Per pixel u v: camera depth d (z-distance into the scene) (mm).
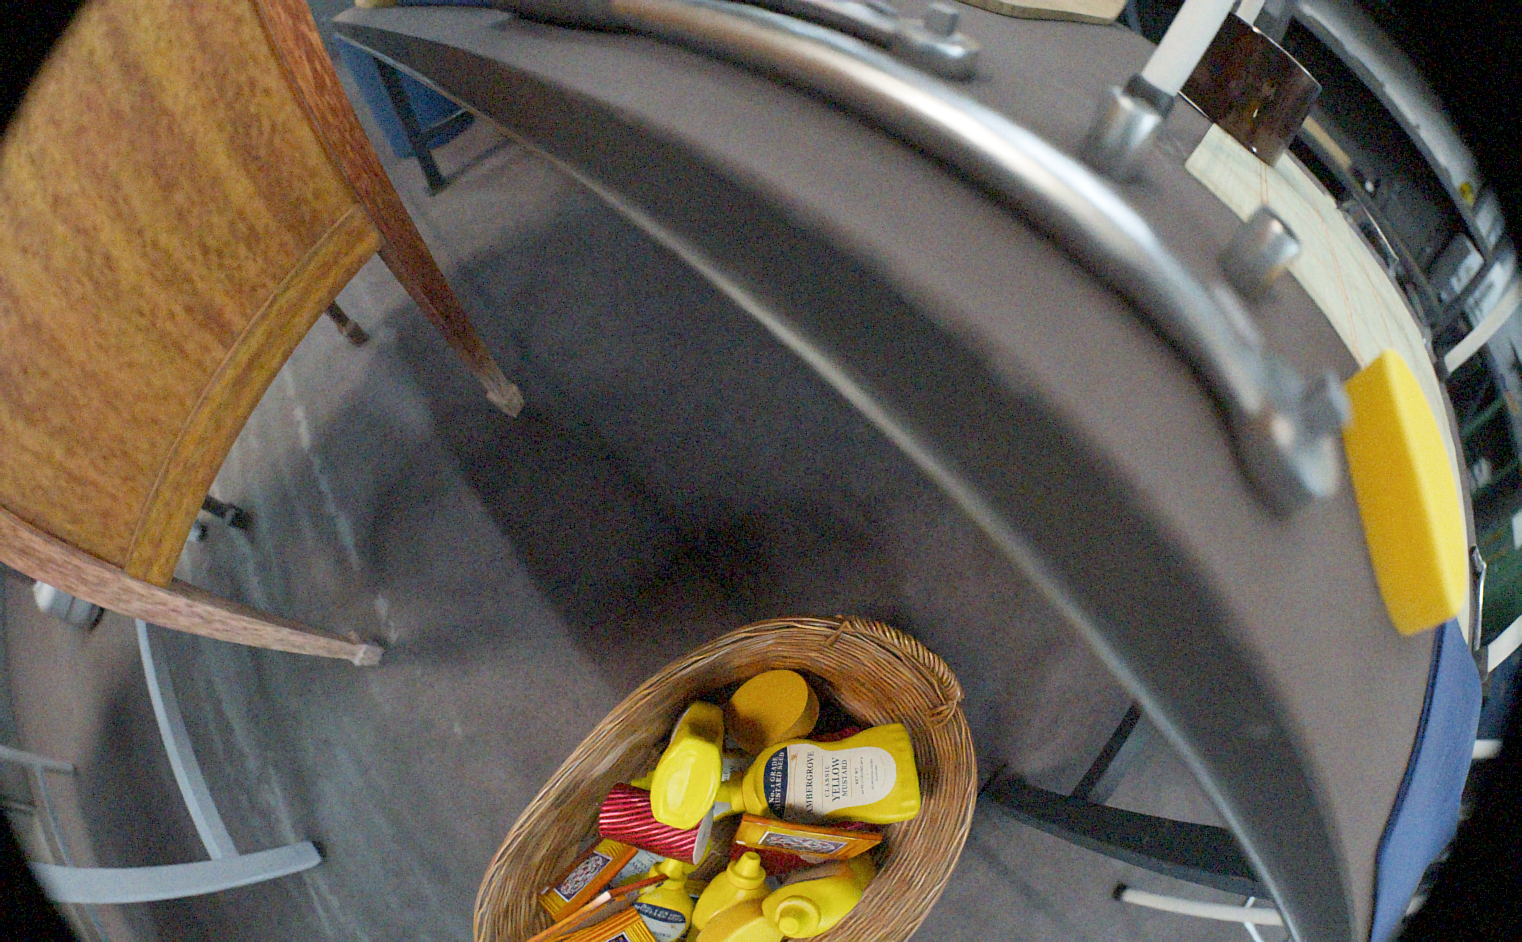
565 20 143
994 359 82
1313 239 131
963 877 471
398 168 1094
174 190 148
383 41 264
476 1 203
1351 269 133
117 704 440
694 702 486
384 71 660
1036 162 79
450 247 911
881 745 394
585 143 145
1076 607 99
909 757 375
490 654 593
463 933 421
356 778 503
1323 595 57
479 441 719
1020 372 78
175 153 131
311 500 675
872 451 714
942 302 83
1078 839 329
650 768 533
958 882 469
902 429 117
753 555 653
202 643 551
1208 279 94
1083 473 79
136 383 177
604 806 424
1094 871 448
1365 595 55
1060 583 102
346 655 508
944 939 431
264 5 115
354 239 340
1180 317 71
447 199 992
